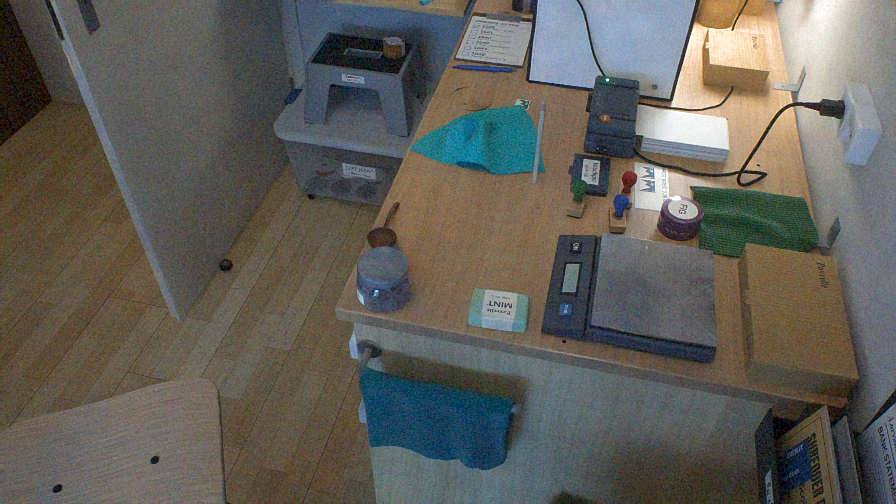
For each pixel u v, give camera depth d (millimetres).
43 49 2775
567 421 1148
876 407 915
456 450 1158
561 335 1026
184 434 1098
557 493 1314
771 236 1177
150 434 1098
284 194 2534
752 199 1246
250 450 1824
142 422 1115
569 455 1216
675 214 1161
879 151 1044
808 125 1398
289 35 2455
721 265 1139
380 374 1080
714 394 1017
